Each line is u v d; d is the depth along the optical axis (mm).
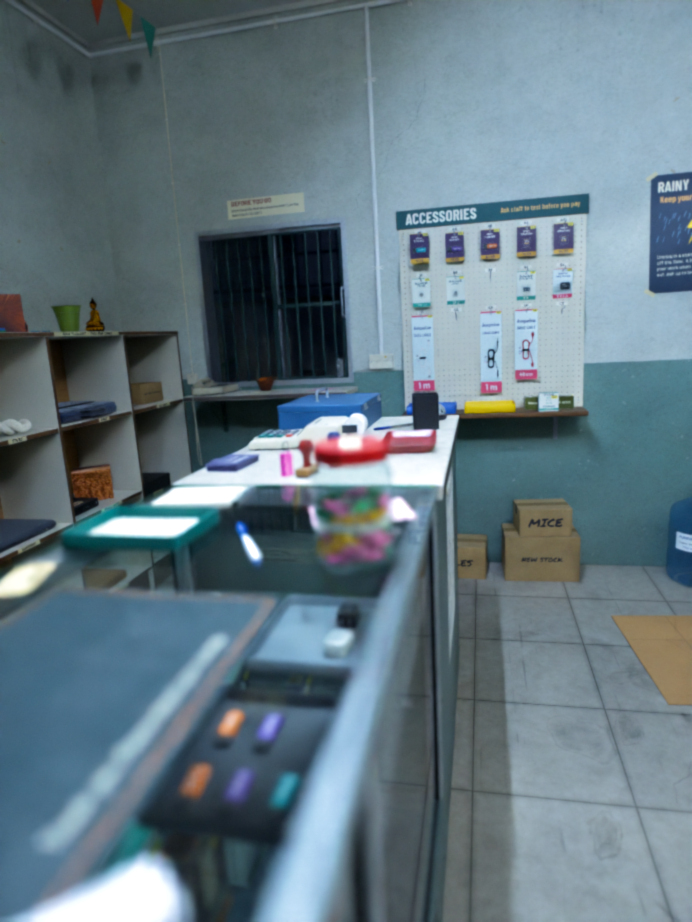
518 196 2664
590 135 2553
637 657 2100
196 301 3086
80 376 2738
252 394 2857
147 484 3033
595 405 2781
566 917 1182
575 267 2657
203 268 3069
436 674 1069
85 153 2916
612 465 2821
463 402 2887
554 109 2561
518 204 2649
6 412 2276
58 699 441
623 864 1293
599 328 2708
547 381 2785
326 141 2787
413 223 2760
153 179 2999
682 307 2617
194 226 3006
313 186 2842
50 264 2674
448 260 2740
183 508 886
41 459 2287
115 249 3121
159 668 477
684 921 1157
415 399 1574
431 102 2657
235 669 471
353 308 2924
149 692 444
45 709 429
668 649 2132
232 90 2827
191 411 3223
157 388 3100
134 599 612
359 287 2897
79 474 2575
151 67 2884
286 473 1134
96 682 461
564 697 1899
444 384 2888
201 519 817
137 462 2769
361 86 2704
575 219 2617
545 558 2750
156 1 2595
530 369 2765
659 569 2834
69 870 293
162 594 621
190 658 490
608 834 1373
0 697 447
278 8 2691
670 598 2531
